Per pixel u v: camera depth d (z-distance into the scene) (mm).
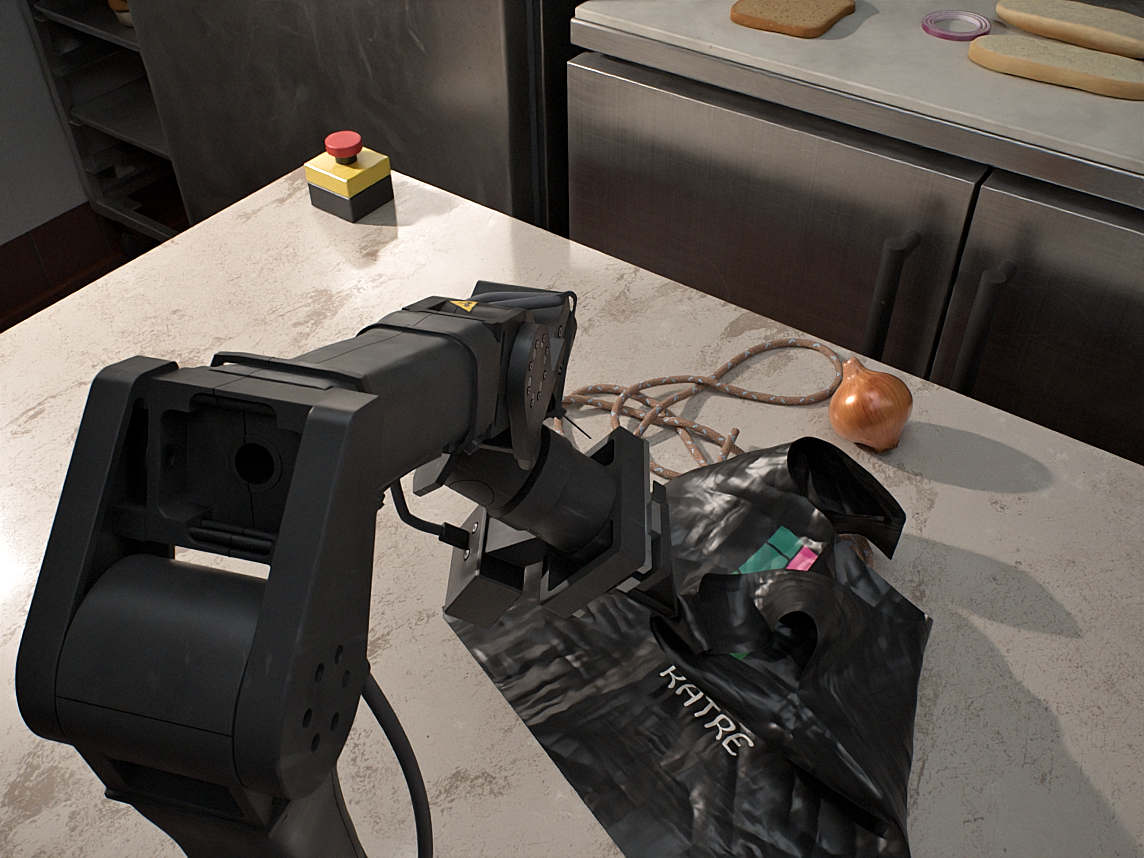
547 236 1222
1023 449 963
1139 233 970
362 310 1126
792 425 990
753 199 1194
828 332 1235
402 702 783
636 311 1118
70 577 329
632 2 1214
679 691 784
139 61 2366
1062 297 1046
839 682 735
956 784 731
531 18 1281
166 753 324
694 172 1221
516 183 1370
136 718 321
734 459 896
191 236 1232
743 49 1122
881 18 1174
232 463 364
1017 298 1075
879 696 737
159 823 371
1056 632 820
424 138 1411
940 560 872
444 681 795
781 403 1008
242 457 368
